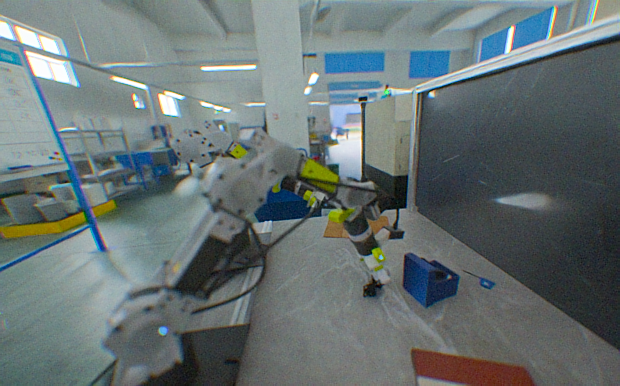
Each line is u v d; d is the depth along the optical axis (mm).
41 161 1902
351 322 501
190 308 315
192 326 518
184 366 344
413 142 1010
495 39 13953
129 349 281
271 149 337
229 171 313
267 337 478
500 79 591
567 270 477
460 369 385
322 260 741
